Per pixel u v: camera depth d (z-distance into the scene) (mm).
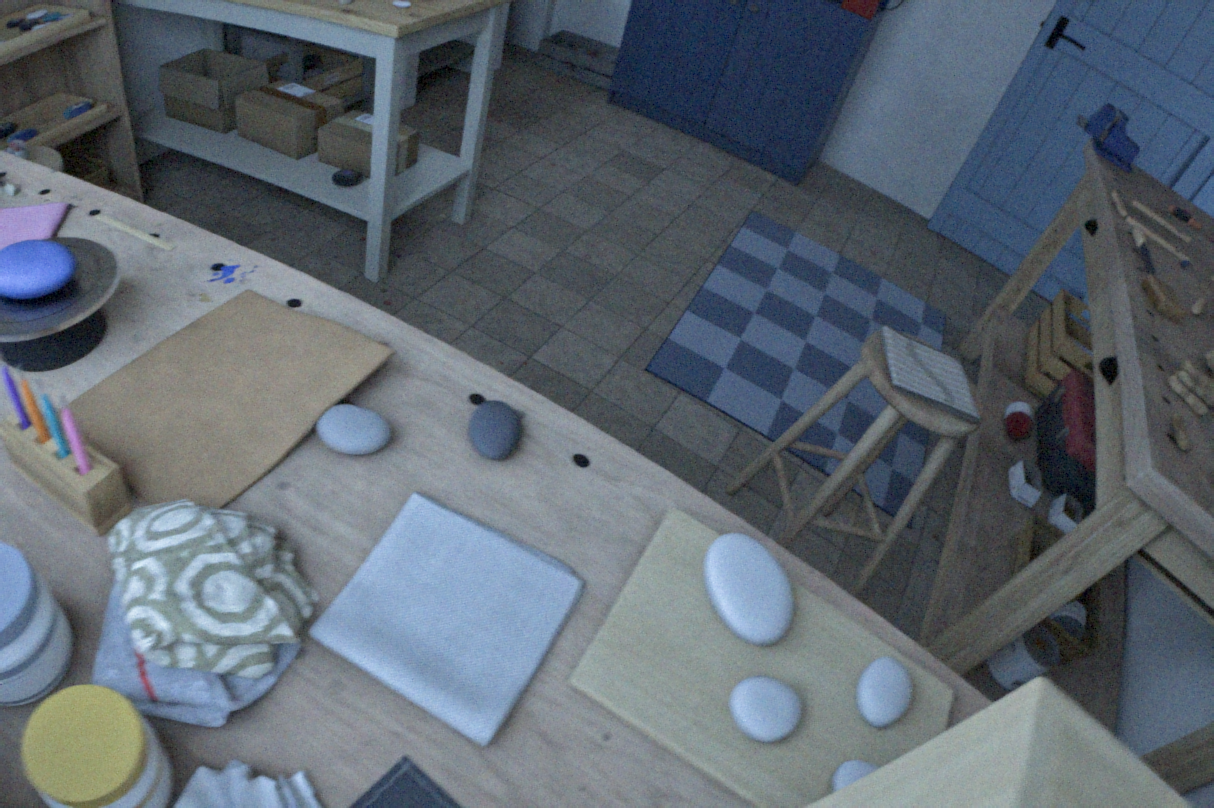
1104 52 1547
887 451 1823
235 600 522
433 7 1512
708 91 2568
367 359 686
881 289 2246
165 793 494
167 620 505
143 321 768
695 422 1863
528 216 2364
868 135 2545
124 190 2318
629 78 2761
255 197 2421
